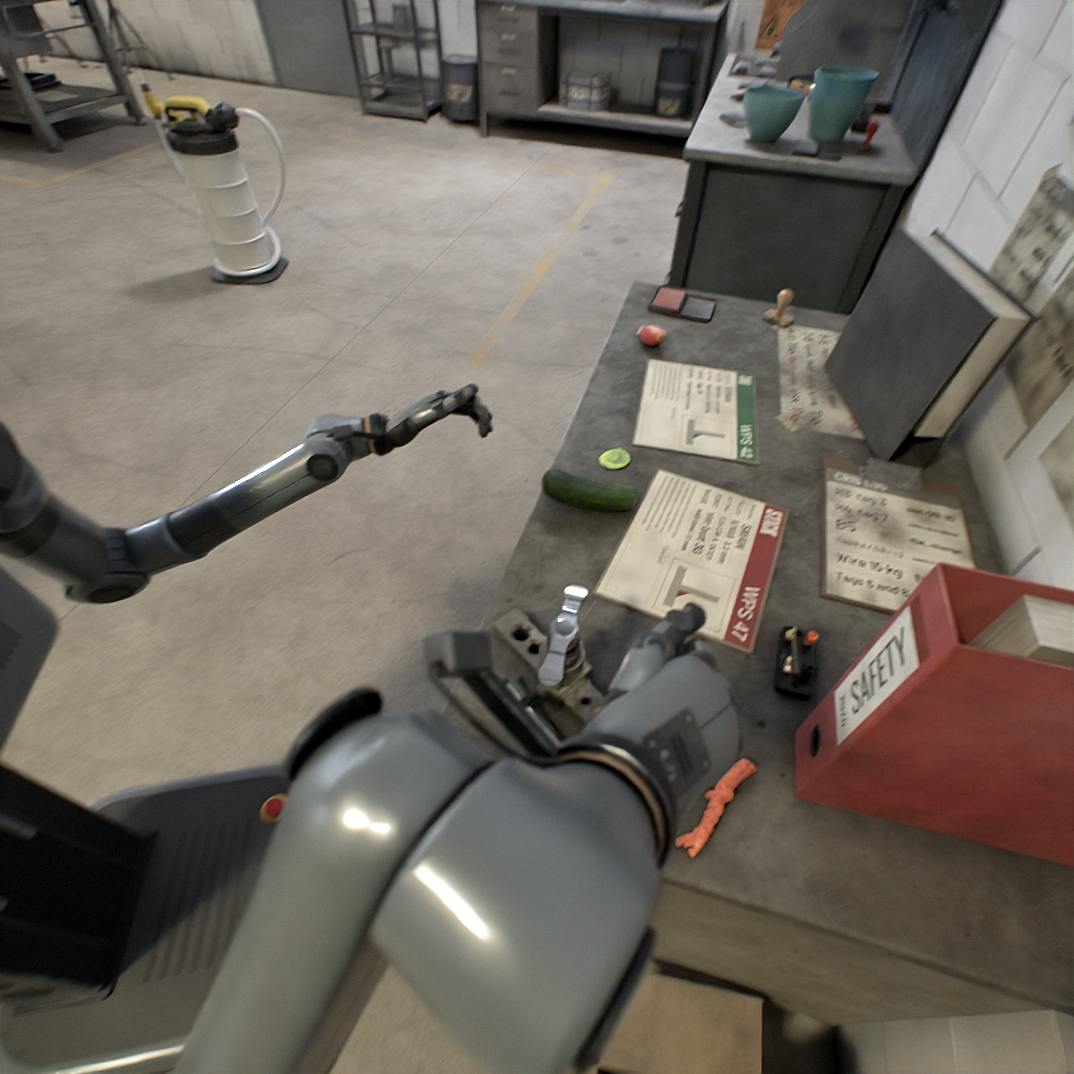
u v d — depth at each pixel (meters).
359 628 1.616
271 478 0.792
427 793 0.184
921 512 0.929
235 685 1.487
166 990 0.890
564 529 0.875
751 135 1.855
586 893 0.167
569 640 0.602
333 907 0.182
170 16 5.476
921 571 0.845
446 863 0.169
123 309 2.719
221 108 2.511
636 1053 0.904
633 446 1.014
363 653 1.564
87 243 3.167
